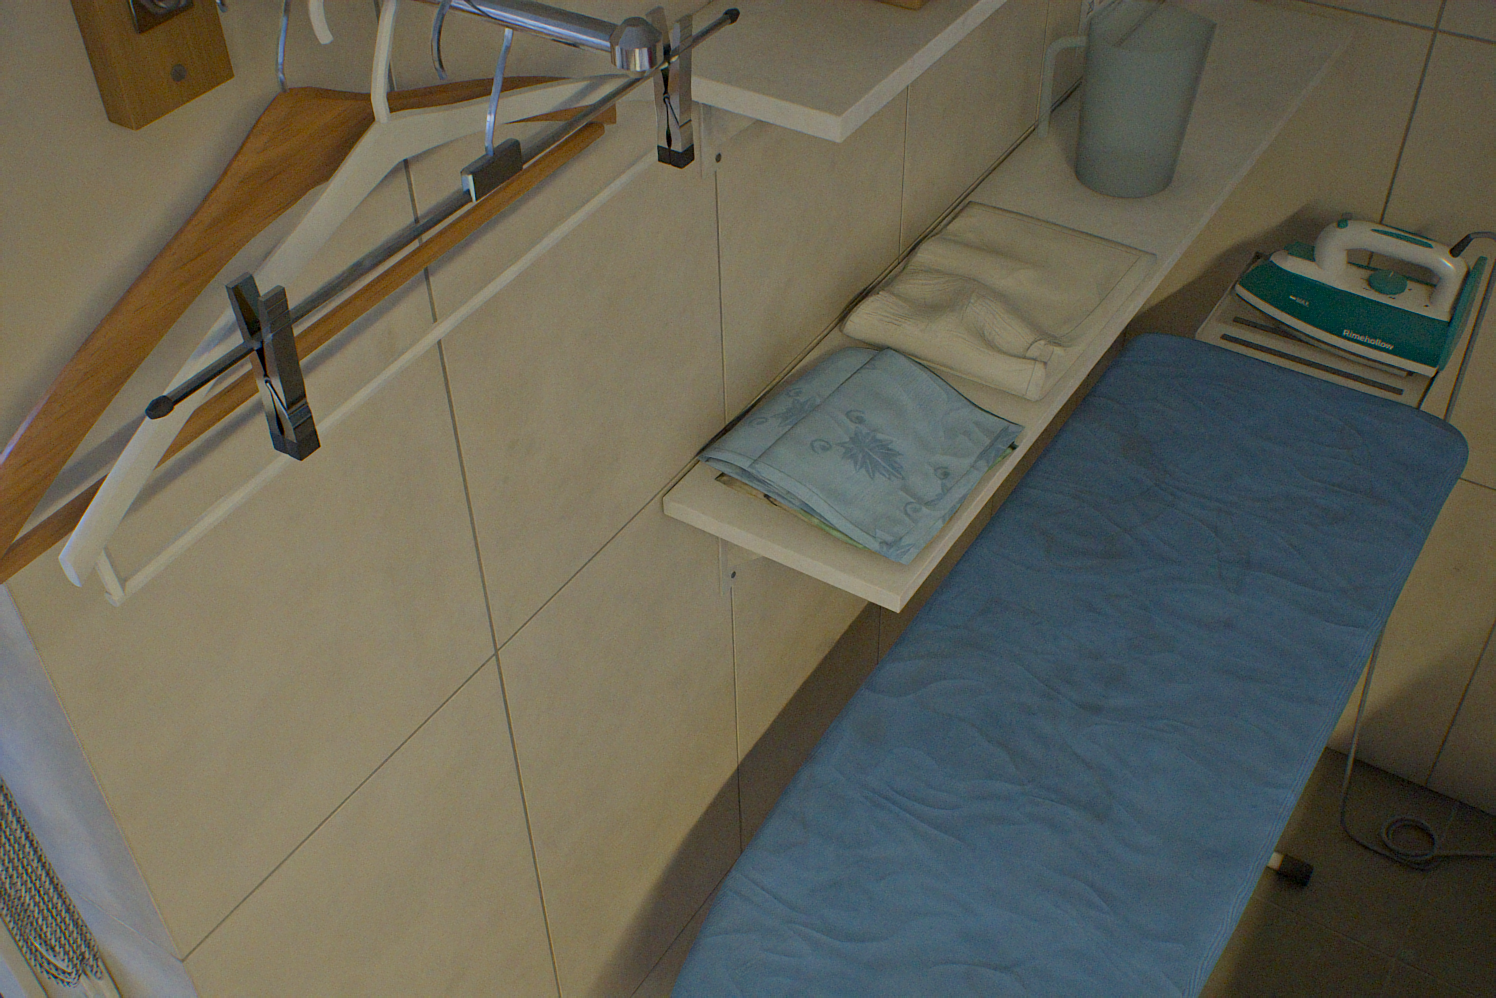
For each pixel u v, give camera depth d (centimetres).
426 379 97.9
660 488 129.0
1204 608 160.6
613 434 119.5
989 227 156.8
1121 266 151.3
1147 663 155.3
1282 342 195.3
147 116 71.1
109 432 78.1
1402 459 176.6
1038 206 160.5
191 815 93.7
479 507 107.8
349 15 81.7
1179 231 156.5
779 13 107.7
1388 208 202.0
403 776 111.8
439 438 101.2
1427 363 186.6
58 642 80.1
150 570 63.7
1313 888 242.0
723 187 120.2
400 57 85.9
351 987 116.0
